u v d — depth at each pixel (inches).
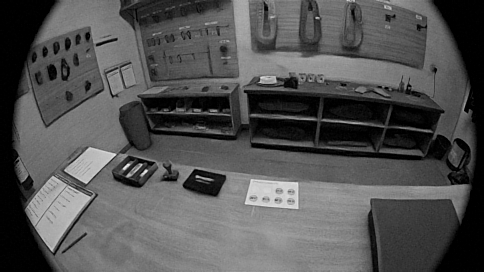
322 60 75.52
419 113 70.67
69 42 48.35
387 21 55.92
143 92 96.14
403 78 66.84
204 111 93.17
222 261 15.01
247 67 86.32
